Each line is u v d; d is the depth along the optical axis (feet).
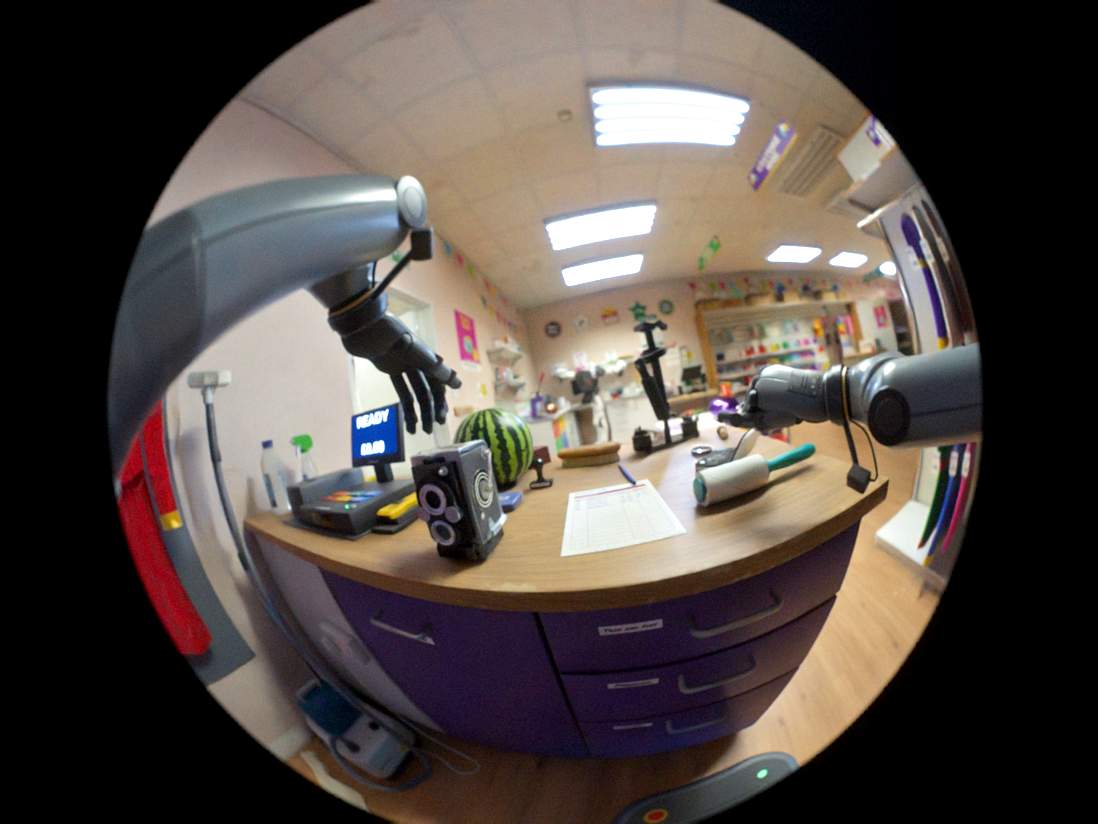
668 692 0.732
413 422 1.027
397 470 6.839
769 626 0.627
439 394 1.070
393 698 1.248
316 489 1.639
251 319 1.835
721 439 1.911
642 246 10.490
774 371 0.789
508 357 11.828
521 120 3.585
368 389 6.948
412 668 1.055
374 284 0.632
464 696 0.991
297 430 2.541
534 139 4.250
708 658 0.691
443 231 7.244
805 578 0.593
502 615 0.856
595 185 6.278
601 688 0.799
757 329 13.674
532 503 1.560
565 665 0.822
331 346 3.284
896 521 1.379
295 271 0.249
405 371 0.988
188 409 0.941
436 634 0.950
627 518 1.103
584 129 4.016
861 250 6.586
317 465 2.769
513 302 14.568
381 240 0.427
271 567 1.479
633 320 15.495
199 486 0.960
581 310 16.096
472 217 6.947
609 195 6.808
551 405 10.806
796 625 0.587
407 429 1.004
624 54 1.651
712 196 6.457
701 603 0.699
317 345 3.006
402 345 0.794
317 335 3.006
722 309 13.281
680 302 14.788
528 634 0.841
